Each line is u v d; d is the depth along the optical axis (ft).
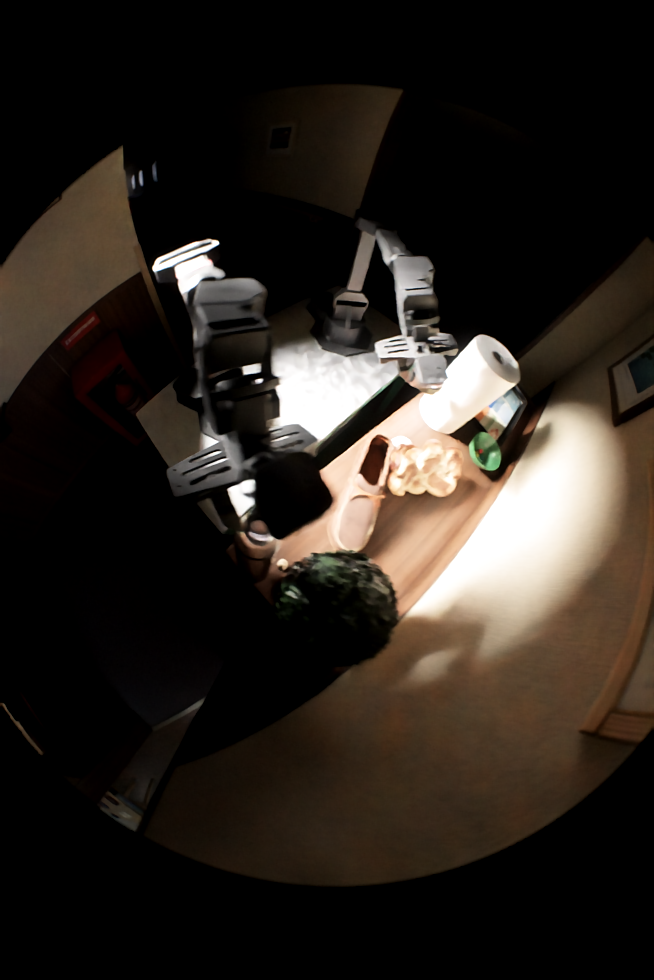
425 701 0.754
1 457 1.318
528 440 2.170
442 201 5.011
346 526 1.710
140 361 3.380
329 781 0.525
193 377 1.888
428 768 0.408
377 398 5.370
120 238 1.148
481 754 0.345
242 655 3.341
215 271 0.587
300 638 0.892
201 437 1.960
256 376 0.648
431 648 1.065
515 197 4.239
